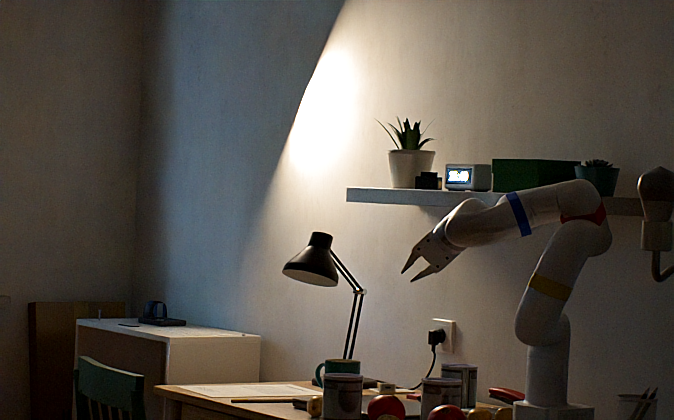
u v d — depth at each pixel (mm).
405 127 4304
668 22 3740
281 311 5004
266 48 5119
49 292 5639
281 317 5003
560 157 4018
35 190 5602
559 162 3862
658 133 3755
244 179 5201
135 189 5781
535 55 4103
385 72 4611
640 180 2549
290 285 4969
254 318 5127
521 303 3425
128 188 5768
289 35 5015
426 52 4462
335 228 4786
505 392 3989
